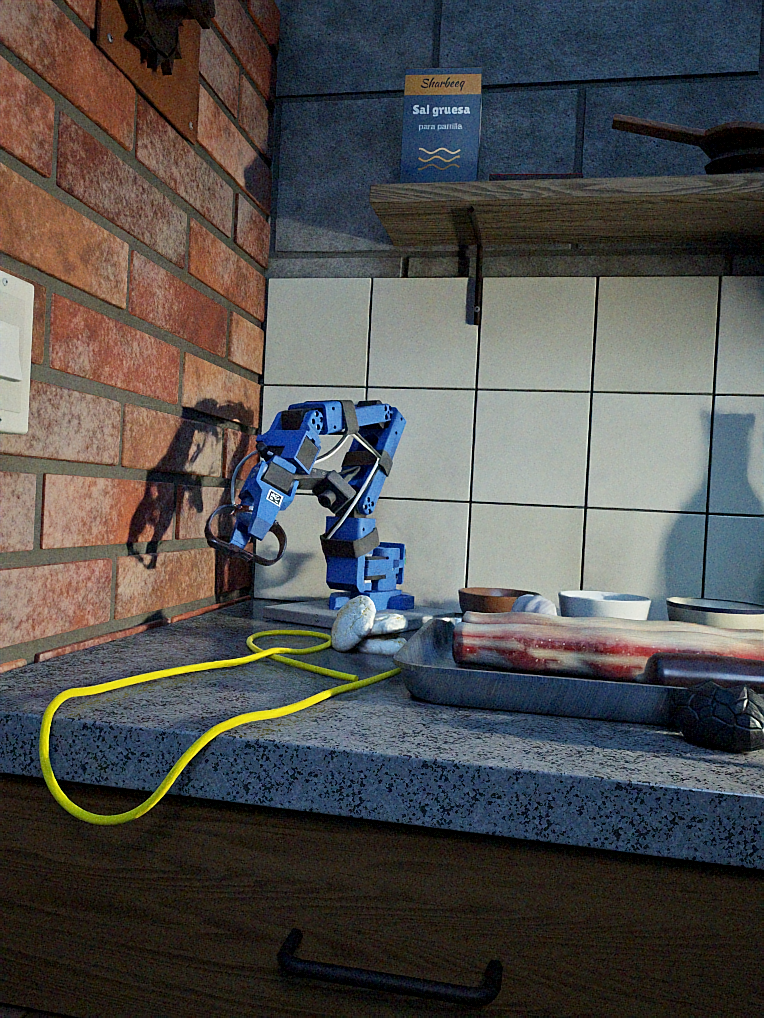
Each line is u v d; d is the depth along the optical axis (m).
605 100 1.085
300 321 1.161
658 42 1.072
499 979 0.462
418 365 1.128
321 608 0.991
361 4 1.151
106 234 0.755
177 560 0.940
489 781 0.466
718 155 0.956
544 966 0.473
